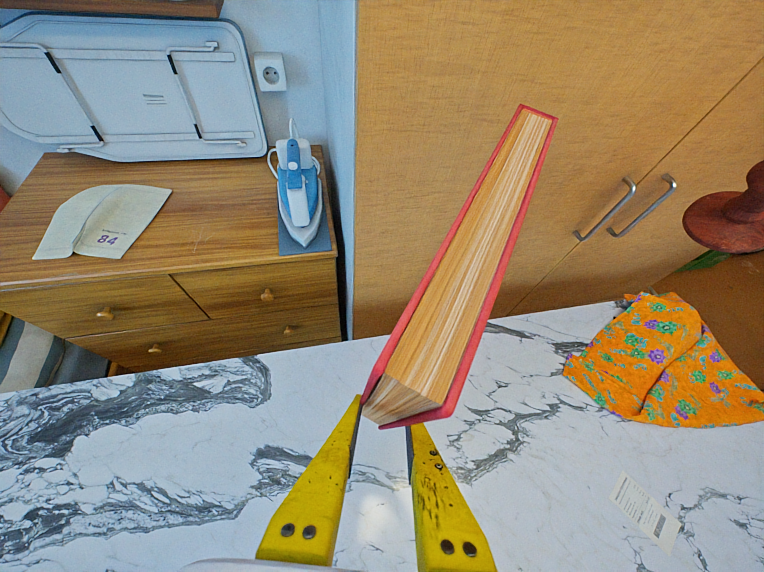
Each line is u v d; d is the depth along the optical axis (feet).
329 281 2.564
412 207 1.439
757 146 1.555
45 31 1.919
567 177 1.473
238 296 2.487
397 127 1.079
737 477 1.627
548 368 1.892
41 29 1.909
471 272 0.391
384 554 1.323
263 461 1.479
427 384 0.317
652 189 1.693
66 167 2.481
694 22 0.972
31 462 1.398
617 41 0.976
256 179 2.604
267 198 2.481
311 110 2.741
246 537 1.315
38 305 2.099
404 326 0.330
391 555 1.323
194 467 1.441
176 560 1.255
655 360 1.909
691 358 1.889
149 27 2.002
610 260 2.379
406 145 1.148
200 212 2.325
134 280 2.074
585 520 1.457
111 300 2.209
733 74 1.165
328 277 2.510
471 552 0.297
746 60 1.125
